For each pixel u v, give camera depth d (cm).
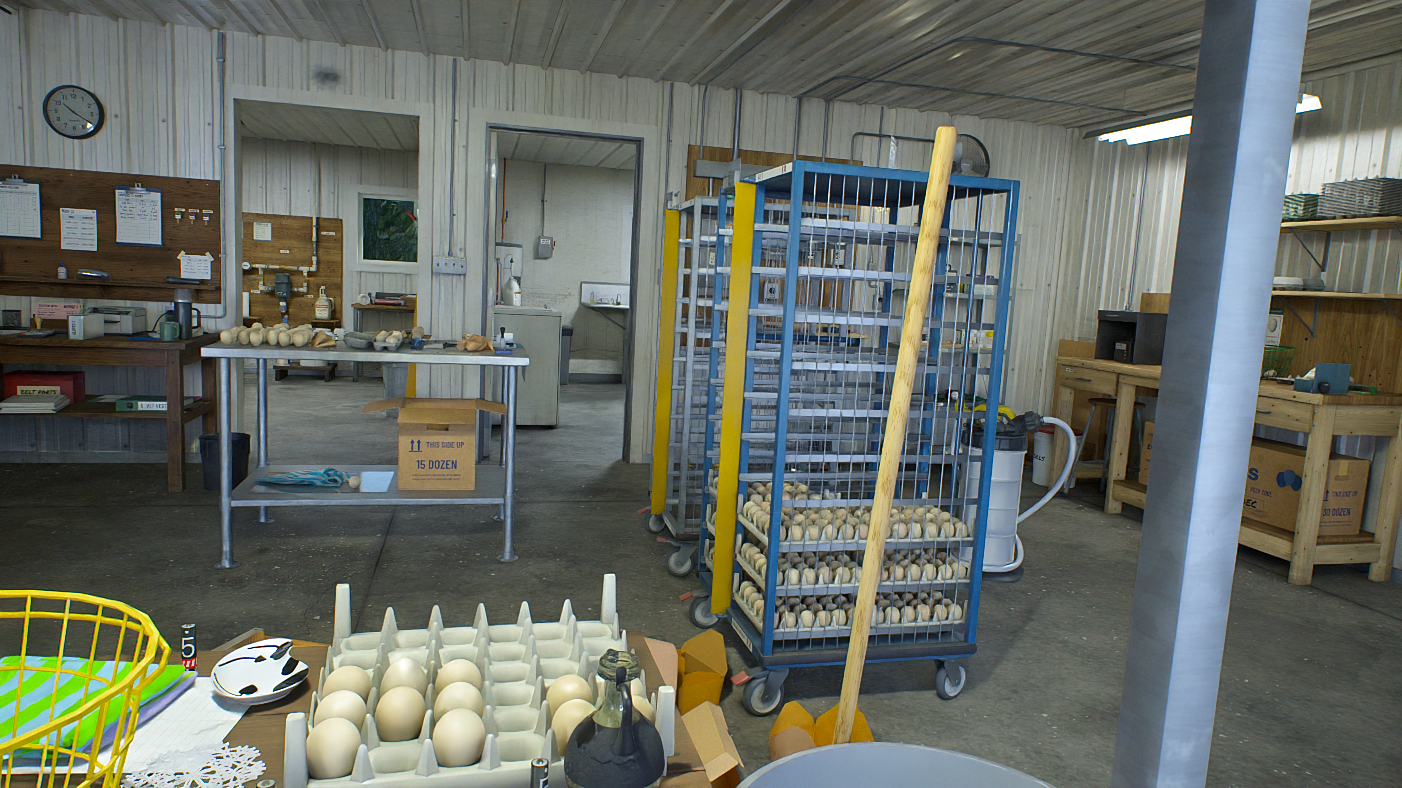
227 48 488.1
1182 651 47.8
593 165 970.8
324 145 910.1
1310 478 386.5
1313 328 445.5
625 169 987.6
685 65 508.3
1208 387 45.9
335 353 336.2
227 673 90.4
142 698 80.8
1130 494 493.1
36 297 480.1
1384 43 397.8
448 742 72.9
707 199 335.1
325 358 335.6
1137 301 569.2
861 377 609.8
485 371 559.7
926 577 252.3
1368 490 420.5
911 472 283.0
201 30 483.5
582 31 450.1
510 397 359.4
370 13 431.9
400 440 365.7
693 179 558.6
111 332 451.8
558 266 983.7
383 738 77.0
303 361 885.6
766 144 571.2
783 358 228.6
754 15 407.3
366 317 942.3
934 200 99.4
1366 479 405.8
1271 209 45.3
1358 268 427.5
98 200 479.4
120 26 472.6
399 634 99.2
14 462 487.5
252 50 491.3
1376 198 414.8
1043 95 534.6
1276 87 44.4
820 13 399.5
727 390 264.1
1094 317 608.2
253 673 91.5
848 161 582.6
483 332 540.1
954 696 262.0
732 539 271.0
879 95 550.6
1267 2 43.6
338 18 450.7
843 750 119.2
